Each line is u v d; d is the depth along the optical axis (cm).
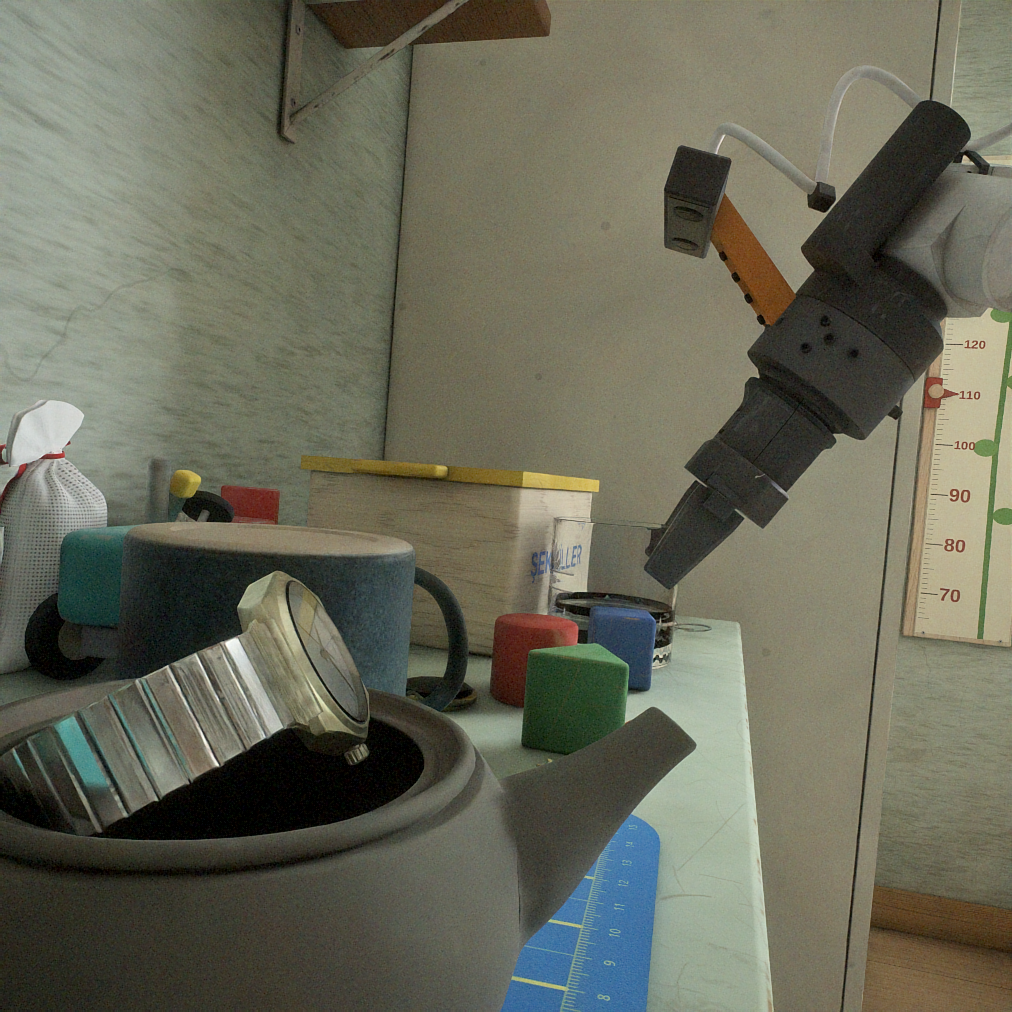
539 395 89.7
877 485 81.2
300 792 19.4
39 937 9.3
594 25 87.4
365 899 10.6
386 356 93.4
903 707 168.7
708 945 19.7
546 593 55.8
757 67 83.3
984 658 164.7
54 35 46.3
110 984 9.2
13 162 44.5
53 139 46.9
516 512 49.4
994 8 161.9
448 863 11.7
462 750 14.4
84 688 16.4
